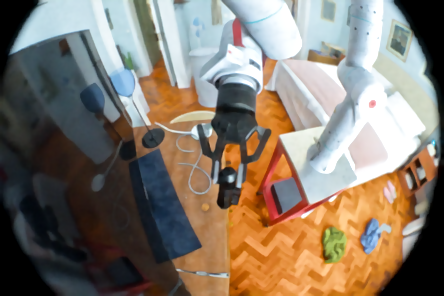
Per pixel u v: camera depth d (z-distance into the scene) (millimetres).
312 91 1253
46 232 54
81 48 255
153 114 2138
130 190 340
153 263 222
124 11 1879
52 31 193
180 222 446
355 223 858
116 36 2287
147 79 3027
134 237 228
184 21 2215
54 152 119
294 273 747
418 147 624
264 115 1892
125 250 174
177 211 472
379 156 695
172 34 1771
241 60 232
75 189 140
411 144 638
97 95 339
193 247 389
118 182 295
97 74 369
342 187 451
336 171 501
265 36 223
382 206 827
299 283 672
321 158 491
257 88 298
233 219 1145
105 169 260
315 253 815
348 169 493
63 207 100
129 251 182
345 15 1624
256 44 266
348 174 479
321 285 589
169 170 595
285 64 1703
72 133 178
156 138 713
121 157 382
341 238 768
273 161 785
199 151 643
